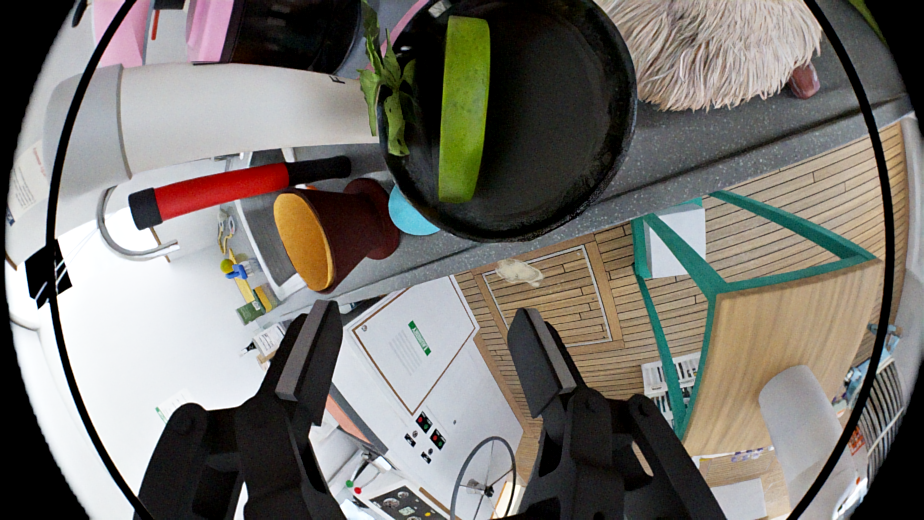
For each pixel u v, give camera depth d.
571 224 0.177
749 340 0.182
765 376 0.176
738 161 0.106
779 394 0.148
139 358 0.509
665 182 0.136
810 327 0.133
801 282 0.138
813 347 0.131
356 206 0.239
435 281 1.330
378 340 0.934
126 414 0.351
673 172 0.142
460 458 1.168
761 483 0.773
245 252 0.681
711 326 0.218
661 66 0.078
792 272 0.158
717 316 0.201
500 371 1.616
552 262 1.163
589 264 1.080
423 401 1.003
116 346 0.422
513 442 1.618
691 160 0.132
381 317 0.982
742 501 0.778
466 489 1.102
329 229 0.192
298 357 0.053
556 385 0.062
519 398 1.642
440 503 0.944
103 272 0.433
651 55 0.076
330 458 1.097
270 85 0.051
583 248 1.068
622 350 1.145
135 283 0.577
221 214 0.647
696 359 0.949
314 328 0.063
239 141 0.051
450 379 1.328
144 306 0.596
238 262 0.804
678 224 0.649
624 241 0.970
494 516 1.983
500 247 0.212
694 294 0.882
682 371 0.935
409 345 1.054
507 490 2.270
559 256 1.136
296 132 0.066
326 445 1.046
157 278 0.680
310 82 0.063
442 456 1.080
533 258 1.203
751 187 0.632
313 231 0.269
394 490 0.963
